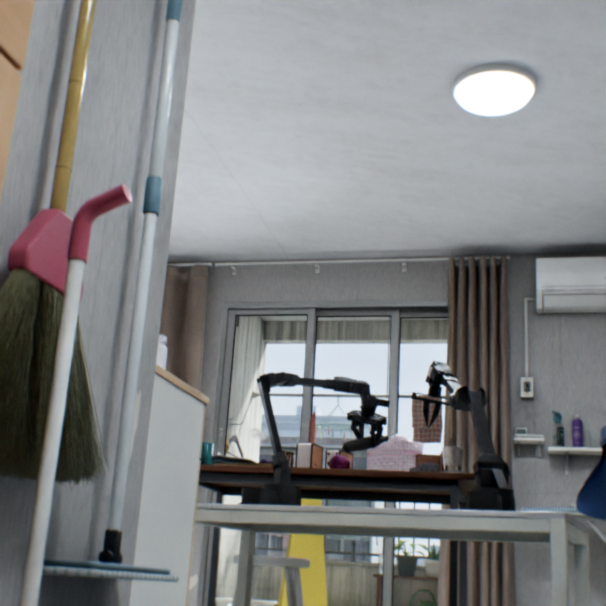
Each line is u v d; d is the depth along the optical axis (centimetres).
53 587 141.9
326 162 454.3
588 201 479.0
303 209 512.4
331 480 312.4
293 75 379.1
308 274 585.8
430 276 566.3
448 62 362.8
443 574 493.3
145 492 181.5
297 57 366.1
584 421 518.7
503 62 360.4
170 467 194.5
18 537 132.3
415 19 337.1
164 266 187.3
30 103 137.0
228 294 594.7
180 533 199.6
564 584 231.6
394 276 571.8
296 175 470.8
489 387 519.5
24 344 121.7
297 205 507.6
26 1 72.6
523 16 331.4
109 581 160.9
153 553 185.0
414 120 408.8
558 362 532.1
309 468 311.7
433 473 301.5
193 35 355.9
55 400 115.8
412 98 390.8
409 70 370.1
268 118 415.3
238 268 598.7
